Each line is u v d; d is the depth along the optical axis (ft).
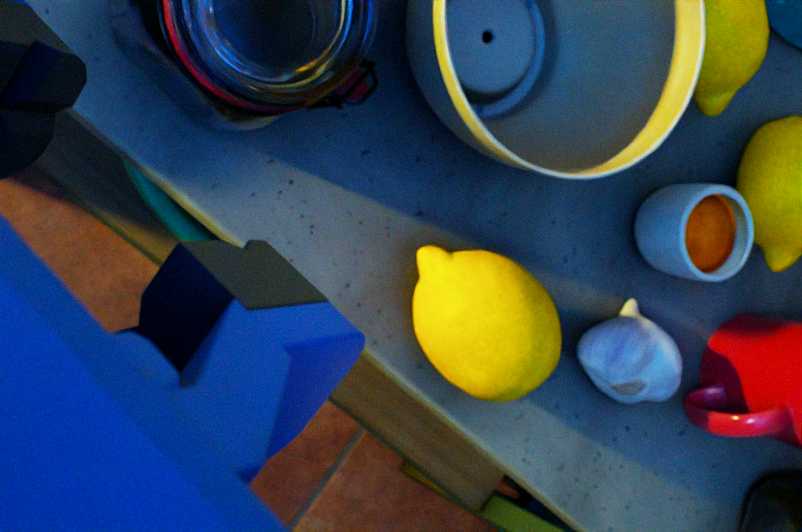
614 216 2.400
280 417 0.360
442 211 2.205
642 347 2.235
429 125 2.178
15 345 0.190
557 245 2.338
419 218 2.183
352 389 4.106
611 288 2.411
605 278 2.401
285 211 2.054
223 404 0.268
